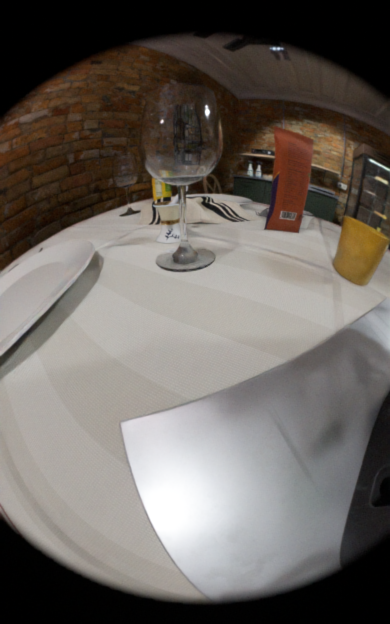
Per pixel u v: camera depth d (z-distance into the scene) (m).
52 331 0.115
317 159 1.586
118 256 0.208
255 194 2.108
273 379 0.076
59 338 0.110
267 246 0.228
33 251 0.313
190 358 0.103
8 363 0.085
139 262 0.191
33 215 0.543
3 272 0.248
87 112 0.359
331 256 0.226
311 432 0.056
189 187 1.628
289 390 0.072
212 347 0.109
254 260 0.193
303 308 0.135
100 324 0.121
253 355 0.104
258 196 2.108
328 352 0.086
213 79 0.717
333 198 1.566
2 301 0.139
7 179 0.258
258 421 0.063
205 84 0.735
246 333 0.116
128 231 0.292
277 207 0.247
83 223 0.435
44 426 0.061
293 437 0.056
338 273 0.186
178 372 0.096
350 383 0.070
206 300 0.141
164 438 0.058
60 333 0.113
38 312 0.098
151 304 0.137
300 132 1.375
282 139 0.160
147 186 1.177
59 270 0.180
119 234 0.283
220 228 0.282
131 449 0.053
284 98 0.964
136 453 0.052
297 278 0.169
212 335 0.115
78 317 0.127
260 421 0.063
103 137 0.607
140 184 1.110
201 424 0.063
